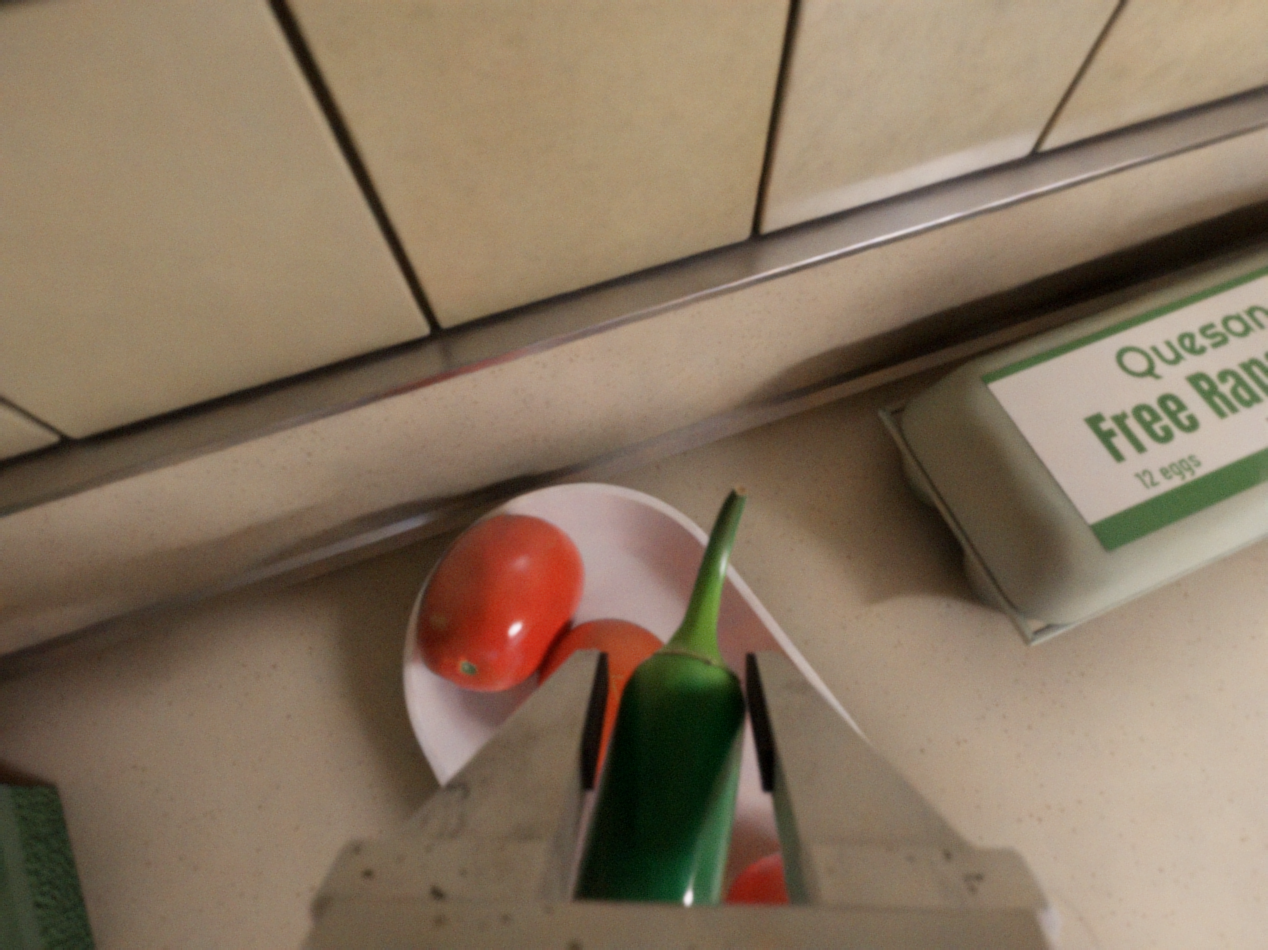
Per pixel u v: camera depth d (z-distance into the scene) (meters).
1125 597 0.245
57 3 0.113
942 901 0.083
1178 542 0.220
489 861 0.089
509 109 0.158
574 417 0.266
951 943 0.068
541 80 0.154
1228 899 0.237
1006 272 0.290
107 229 0.148
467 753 0.243
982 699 0.266
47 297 0.157
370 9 0.130
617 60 0.157
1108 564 0.218
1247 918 0.235
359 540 0.290
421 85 0.146
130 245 0.153
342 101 0.143
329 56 0.135
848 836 0.096
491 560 0.224
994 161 0.240
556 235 0.197
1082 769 0.255
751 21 0.160
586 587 0.278
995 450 0.236
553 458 0.290
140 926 0.236
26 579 0.230
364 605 0.283
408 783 0.254
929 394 0.264
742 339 0.261
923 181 0.236
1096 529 0.220
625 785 0.129
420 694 0.242
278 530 0.261
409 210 0.172
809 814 0.100
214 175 0.146
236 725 0.263
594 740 0.125
